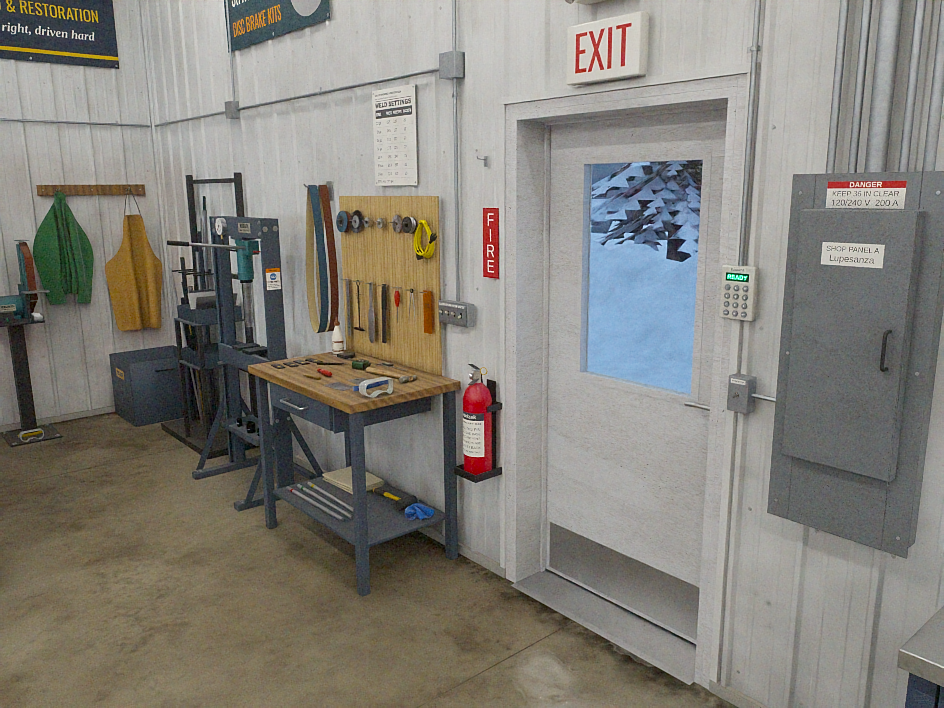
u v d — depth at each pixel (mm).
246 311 4500
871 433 2031
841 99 2097
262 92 4695
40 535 4024
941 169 1952
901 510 2043
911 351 1967
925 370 1948
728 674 2667
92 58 5775
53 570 3650
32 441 5510
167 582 3527
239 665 2905
